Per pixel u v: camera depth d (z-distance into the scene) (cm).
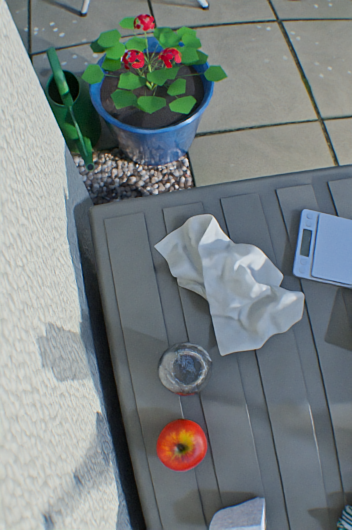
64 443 36.0
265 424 57.3
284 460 55.8
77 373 48.2
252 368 59.1
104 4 143.6
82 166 127.6
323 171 66.5
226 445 56.3
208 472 55.6
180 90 95.9
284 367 58.9
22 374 29.7
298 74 136.7
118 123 101.1
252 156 128.5
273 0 145.4
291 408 57.5
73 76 119.3
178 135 107.9
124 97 95.3
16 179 37.7
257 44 139.5
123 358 59.3
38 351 35.0
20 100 42.9
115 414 69.7
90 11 142.7
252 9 143.8
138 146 111.7
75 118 112.5
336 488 54.9
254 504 51.9
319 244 61.2
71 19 141.7
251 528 46.5
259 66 137.1
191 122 104.8
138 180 126.6
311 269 60.7
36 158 47.3
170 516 53.7
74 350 49.3
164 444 51.1
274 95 134.2
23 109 43.9
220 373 58.6
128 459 72.1
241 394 58.0
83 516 35.1
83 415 46.2
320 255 60.8
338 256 60.8
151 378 58.4
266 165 127.9
